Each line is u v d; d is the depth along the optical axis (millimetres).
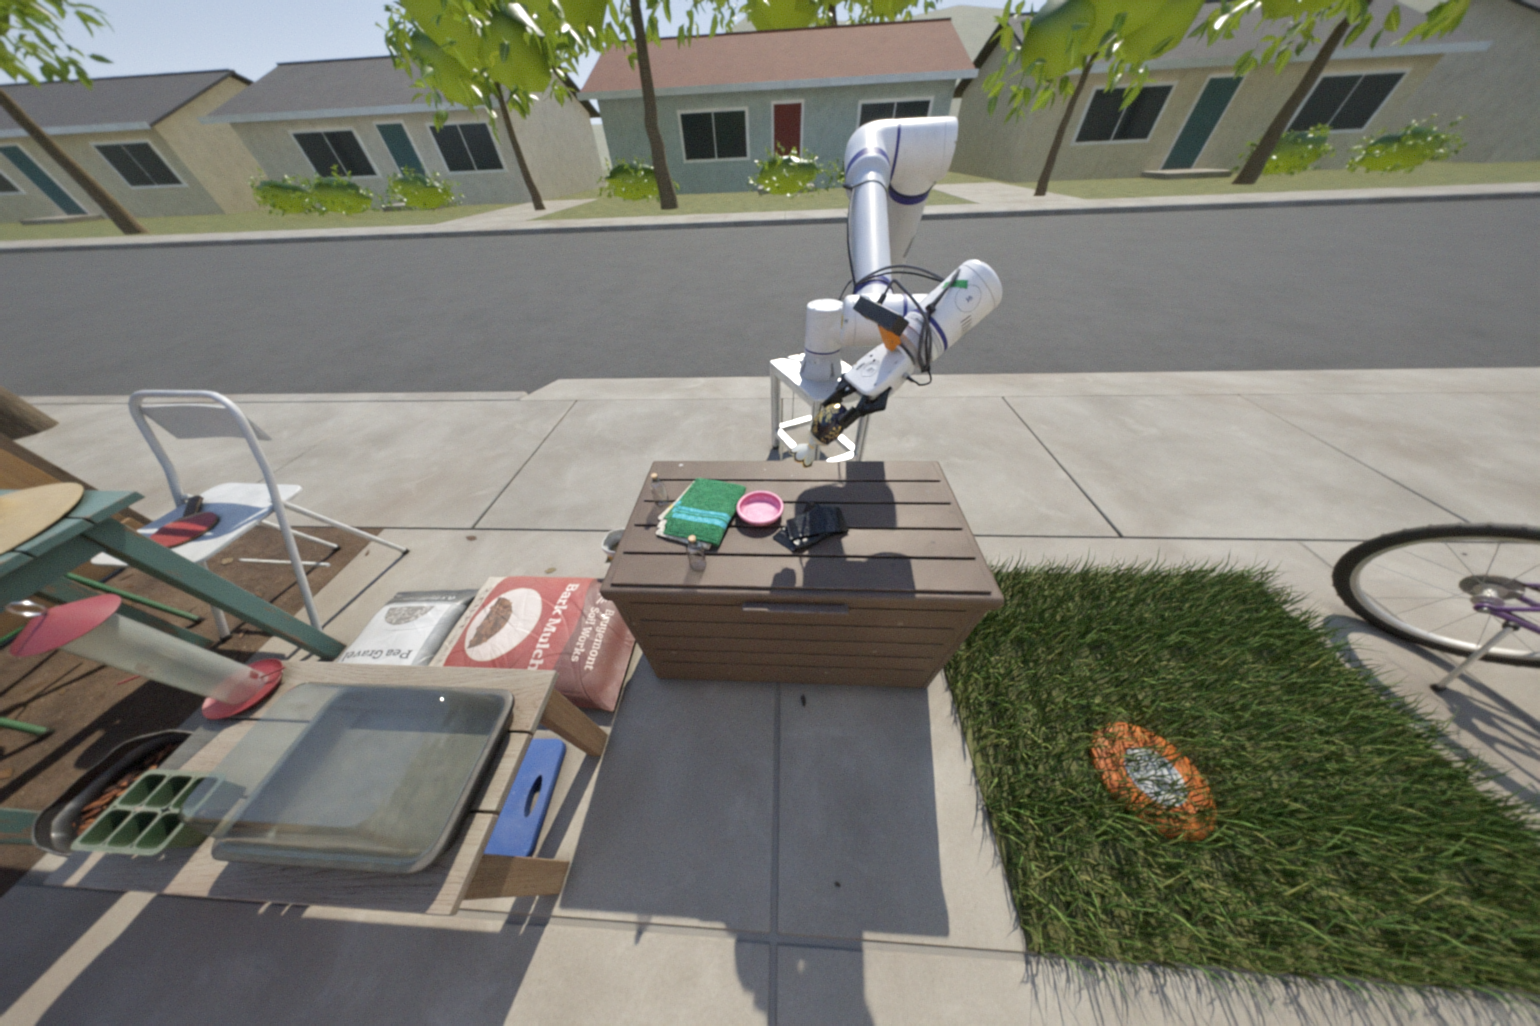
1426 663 1206
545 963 823
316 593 1561
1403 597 1373
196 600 1556
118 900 919
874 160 904
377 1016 780
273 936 867
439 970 821
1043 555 1453
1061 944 814
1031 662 1207
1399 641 1259
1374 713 1107
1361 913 811
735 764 1076
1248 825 941
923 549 897
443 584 1568
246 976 825
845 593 827
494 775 685
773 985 794
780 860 928
